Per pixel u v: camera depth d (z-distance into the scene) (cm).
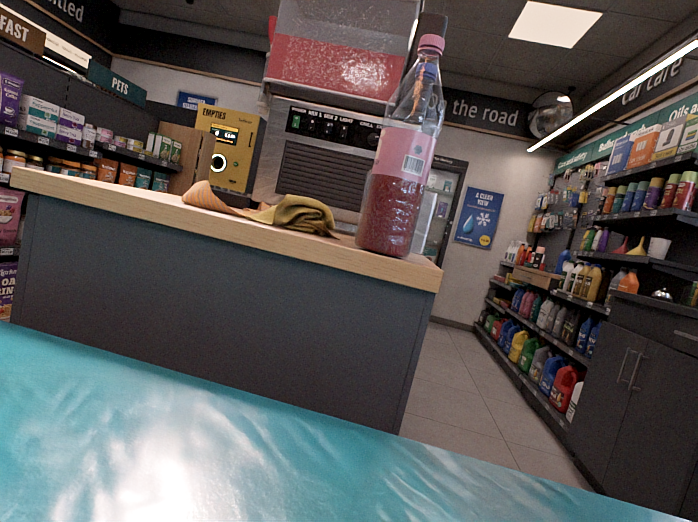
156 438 31.4
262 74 488.7
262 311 54.2
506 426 230.8
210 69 496.4
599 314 289.9
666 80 286.6
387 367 52.6
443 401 245.6
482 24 352.8
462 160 428.0
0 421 29.1
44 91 199.7
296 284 53.3
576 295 256.7
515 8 319.8
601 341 193.8
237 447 32.7
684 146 204.1
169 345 56.3
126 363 42.5
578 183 389.9
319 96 102.0
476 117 461.1
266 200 106.2
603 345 191.3
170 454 30.0
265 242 52.4
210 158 303.4
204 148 291.4
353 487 31.2
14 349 39.9
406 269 50.3
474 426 220.6
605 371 184.6
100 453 28.3
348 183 102.9
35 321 58.7
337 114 102.2
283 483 29.7
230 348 55.2
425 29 98.0
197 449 31.3
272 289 53.8
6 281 167.9
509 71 427.9
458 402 249.8
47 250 57.6
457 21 357.4
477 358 366.5
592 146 368.5
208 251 54.5
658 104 292.7
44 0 409.2
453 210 433.1
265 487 28.9
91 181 64.7
